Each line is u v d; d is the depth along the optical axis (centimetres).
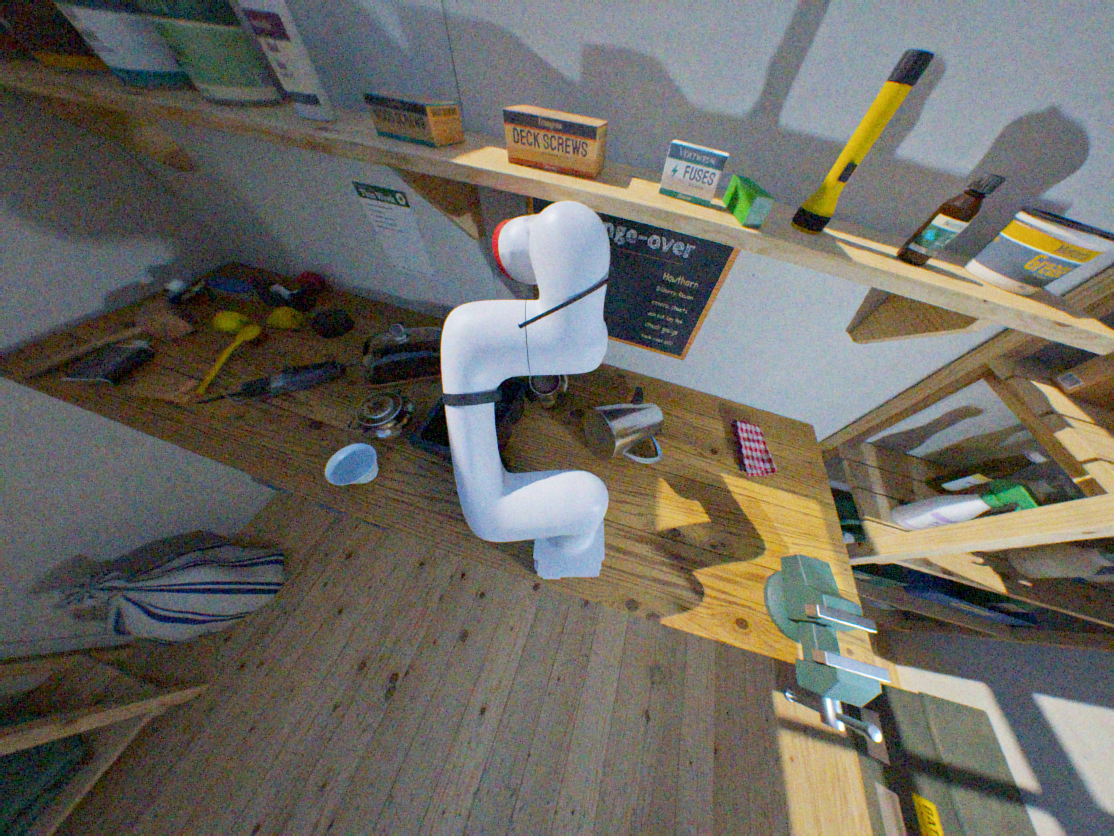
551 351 25.8
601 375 80.0
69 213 61.7
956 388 54.1
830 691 36.1
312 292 86.4
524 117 32.1
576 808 83.2
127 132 55.3
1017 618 78.1
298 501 126.1
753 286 54.3
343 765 81.9
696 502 60.4
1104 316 41.5
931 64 29.1
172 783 74.6
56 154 58.3
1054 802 71.0
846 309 52.5
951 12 26.4
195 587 80.7
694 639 114.9
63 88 38.7
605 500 31.7
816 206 32.5
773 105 35.0
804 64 31.7
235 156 60.6
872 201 39.5
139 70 39.3
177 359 64.5
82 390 56.3
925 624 106.9
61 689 73.9
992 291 32.0
